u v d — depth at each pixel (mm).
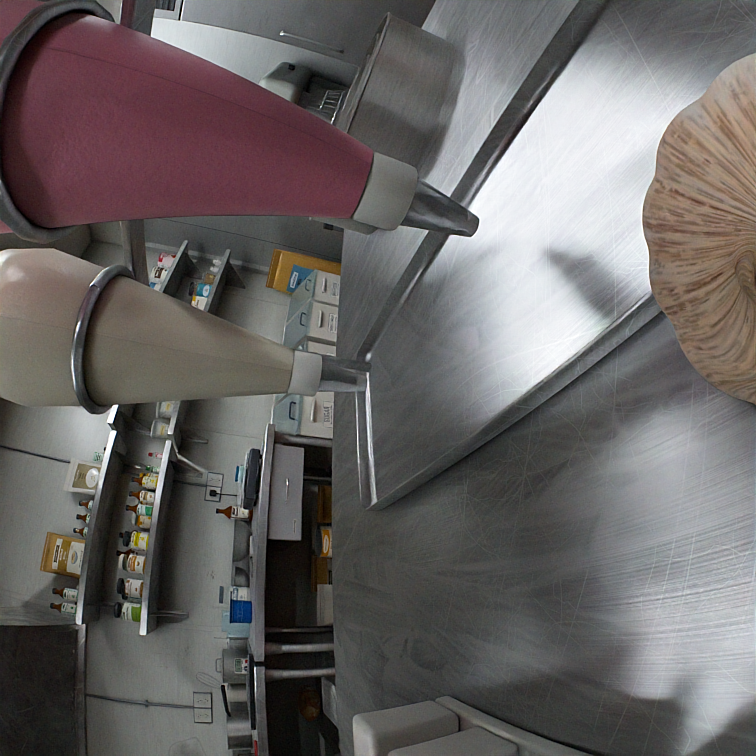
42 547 1297
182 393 158
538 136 131
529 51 146
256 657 1064
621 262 91
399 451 211
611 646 71
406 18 1022
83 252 2247
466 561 136
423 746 79
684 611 58
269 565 1875
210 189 82
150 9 73
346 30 1050
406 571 179
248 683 1036
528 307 128
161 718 1152
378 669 184
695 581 58
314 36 1056
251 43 1415
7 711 692
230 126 73
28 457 1465
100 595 1335
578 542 91
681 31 64
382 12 995
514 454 125
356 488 277
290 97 1348
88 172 62
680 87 69
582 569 87
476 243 168
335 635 267
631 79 85
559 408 109
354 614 236
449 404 169
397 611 179
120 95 55
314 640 1744
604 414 93
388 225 112
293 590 1856
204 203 87
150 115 61
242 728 1149
